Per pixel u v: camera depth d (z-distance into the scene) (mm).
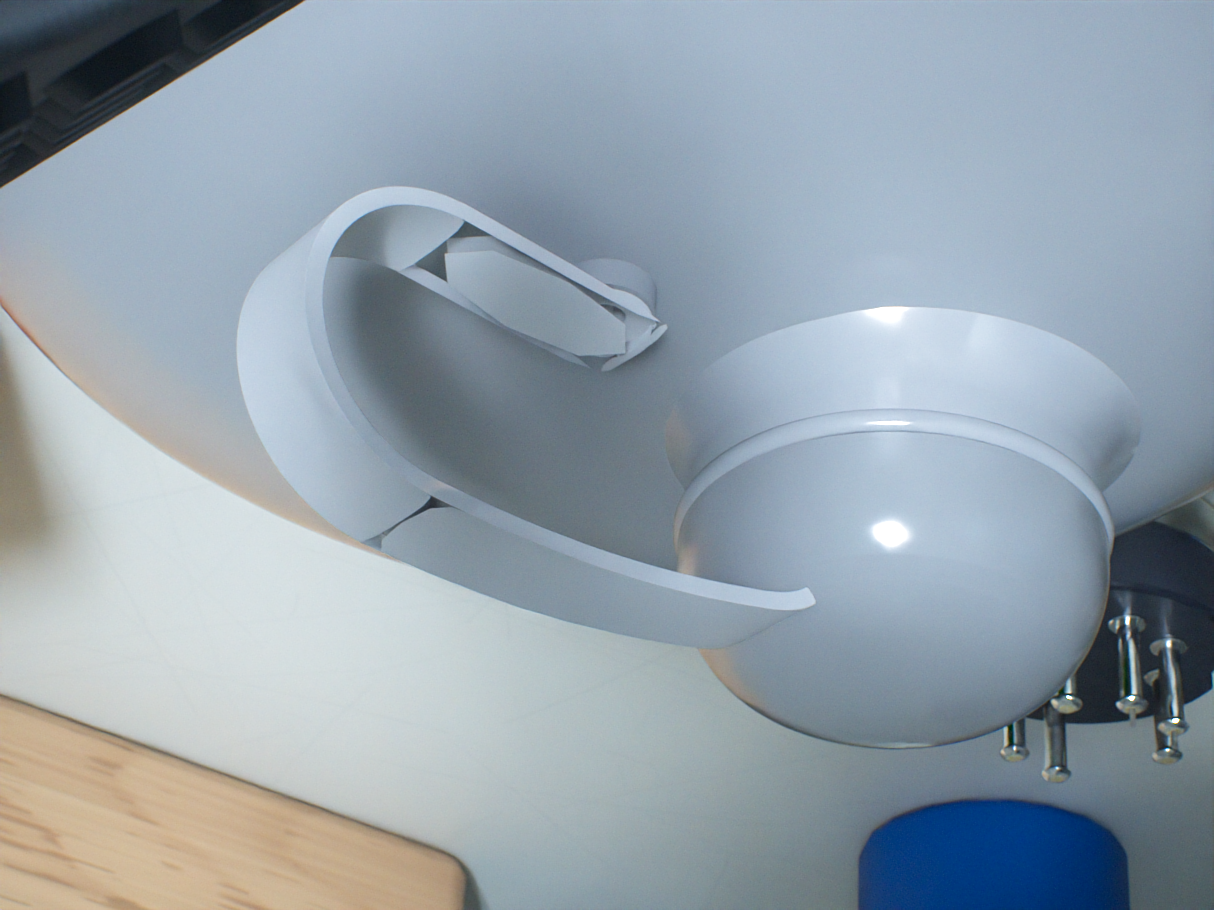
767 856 412
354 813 409
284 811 401
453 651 363
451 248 160
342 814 410
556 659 363
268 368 147
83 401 316
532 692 371
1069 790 386
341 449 145
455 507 148
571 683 368
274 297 148
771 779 389
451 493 146
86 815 380
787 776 388
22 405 318
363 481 145
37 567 351
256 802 398
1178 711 270
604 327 164
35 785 377
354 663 368
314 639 363
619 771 391
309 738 388
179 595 355
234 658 369
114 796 384
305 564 345
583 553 151
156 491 333
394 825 412
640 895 428
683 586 156
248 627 361
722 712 373
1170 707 270
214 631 362
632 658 361
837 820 400
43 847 374
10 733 378
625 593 155
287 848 398
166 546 344
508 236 158
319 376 144
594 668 364
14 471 331
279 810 400
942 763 381
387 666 368
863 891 399
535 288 161
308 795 405
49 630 365
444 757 390
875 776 386
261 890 392
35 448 326
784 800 395
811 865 414
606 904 432
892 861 392
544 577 153
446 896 412
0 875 368
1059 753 281
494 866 422
